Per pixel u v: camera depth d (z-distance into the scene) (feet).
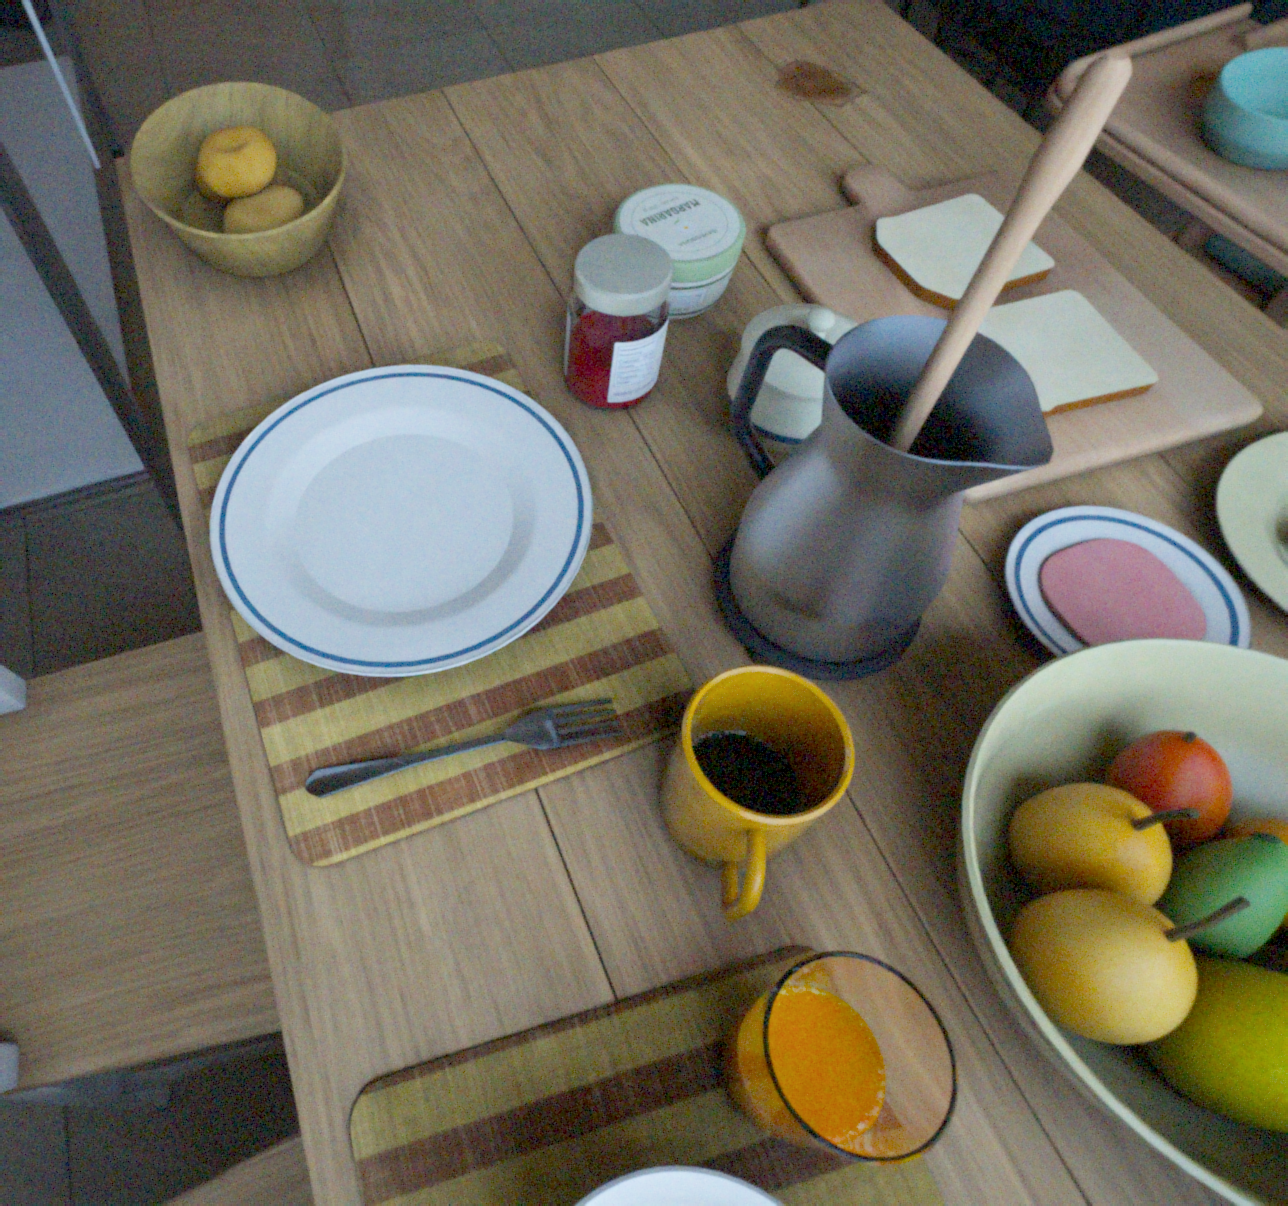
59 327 4.910
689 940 1.494
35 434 4.488
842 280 2.283
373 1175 1.321
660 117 2.792
